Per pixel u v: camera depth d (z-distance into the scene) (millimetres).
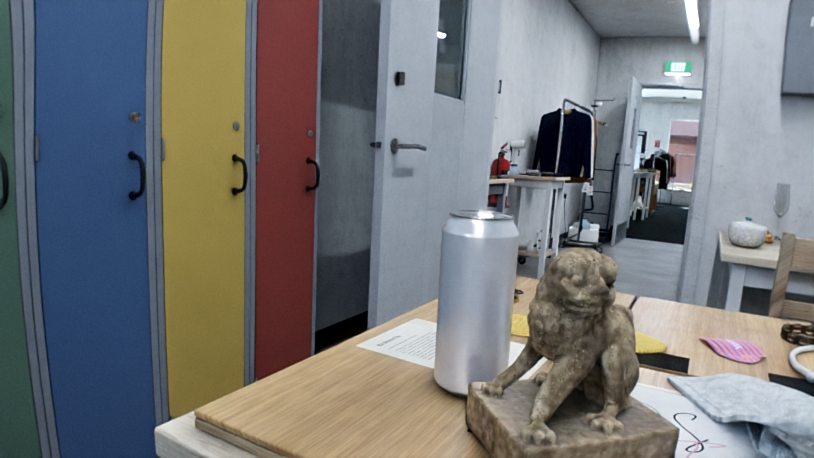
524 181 4356
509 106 4490
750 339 654
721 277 2158
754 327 707
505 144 4248
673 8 5511
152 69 1194
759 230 1647
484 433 368
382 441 381
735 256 1524
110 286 1176
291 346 1745
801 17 1820
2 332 971
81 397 1138
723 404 451
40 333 1042
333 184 2548
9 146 943
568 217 6916
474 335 436
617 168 7306
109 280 1172
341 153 2572
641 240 7260
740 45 2012
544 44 5094
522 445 319
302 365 506
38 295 1031
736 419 397
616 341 351
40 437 1055
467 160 2376
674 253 6288
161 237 1276
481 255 424
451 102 2161
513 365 377
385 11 1710
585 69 6661
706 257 2180
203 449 384
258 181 1524
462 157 2325
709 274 2181
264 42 1476
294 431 387
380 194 1803
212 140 1369
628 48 7048
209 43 1319
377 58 2732
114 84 1119
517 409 365
